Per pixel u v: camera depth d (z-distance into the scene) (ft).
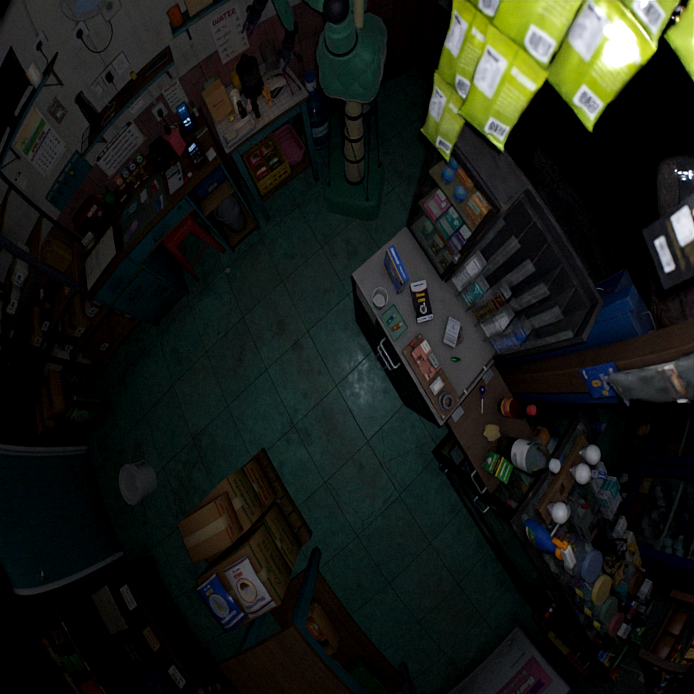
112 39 2.294
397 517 5.220
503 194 1.966
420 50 8.127
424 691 3.944
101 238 3.770
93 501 4.109
